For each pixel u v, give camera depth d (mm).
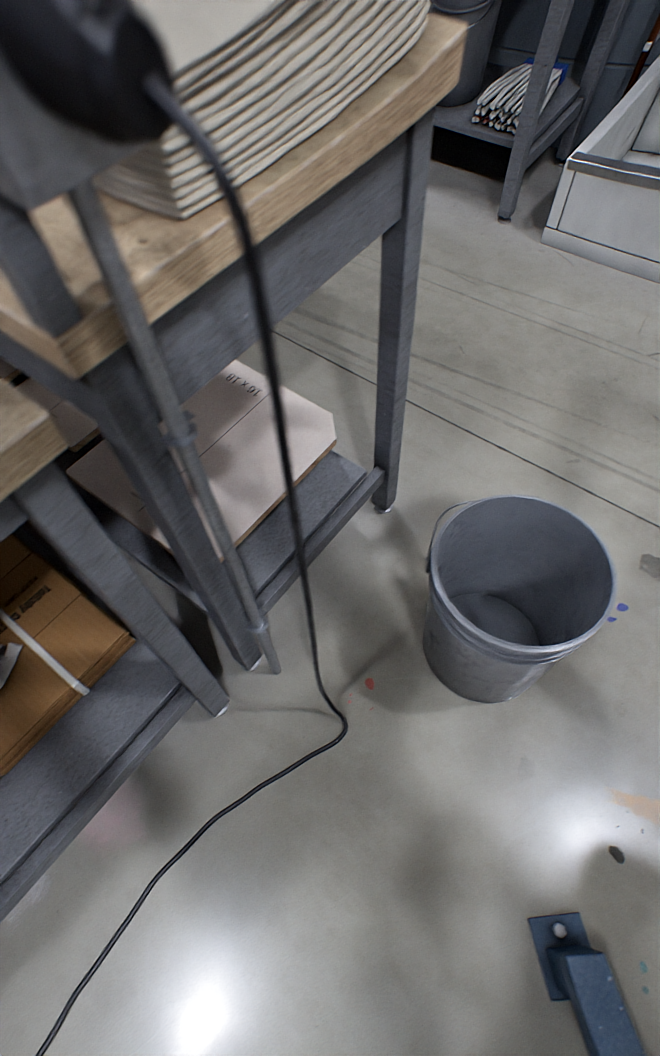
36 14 268
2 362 1347
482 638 869
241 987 959
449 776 1107
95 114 281
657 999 941
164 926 1006
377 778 1111
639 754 1112
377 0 575
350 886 1022
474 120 1951
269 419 1218
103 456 1185
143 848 1069
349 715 1173
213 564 844
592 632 862
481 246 1958
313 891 1021
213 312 593
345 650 1245
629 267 1830
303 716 1177
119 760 976
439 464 1494
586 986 857
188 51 449
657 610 1260
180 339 575
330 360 1712
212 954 982
